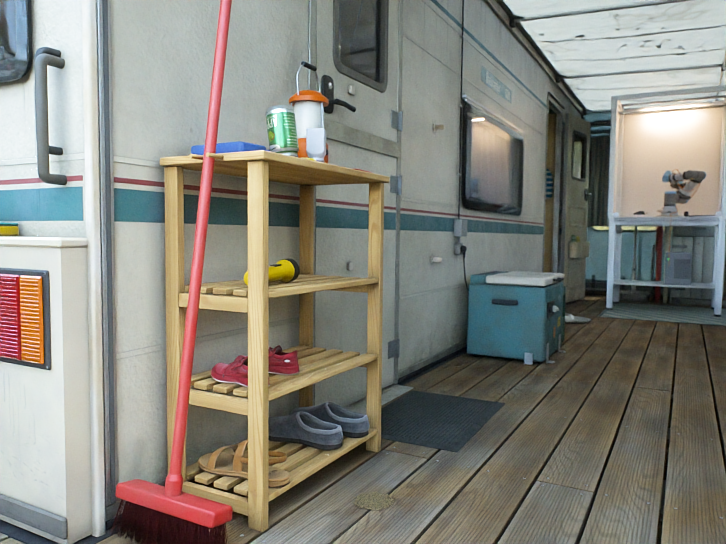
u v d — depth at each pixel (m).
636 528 1.290
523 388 2.472
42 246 1.171
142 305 1.323
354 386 2.192
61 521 1.176
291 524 1.291
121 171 1.260
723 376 2.727
